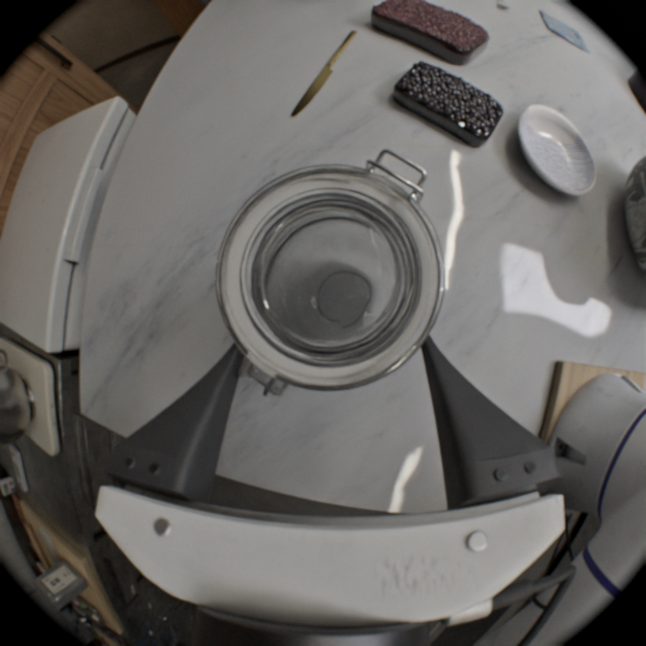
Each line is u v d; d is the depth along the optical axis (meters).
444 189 0.334
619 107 0.272
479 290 0.327
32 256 0.464
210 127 0.378
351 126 0.350
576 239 0.306
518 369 0.319
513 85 0.315
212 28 0.391
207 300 0.371
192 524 0.065
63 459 0.504
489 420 0.092
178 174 0.382
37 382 0.475
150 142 0.394
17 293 0.474
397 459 0.337
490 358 0.324
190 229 0.376
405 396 0.337
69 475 0.504
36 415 0.478
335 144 0.352
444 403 0.104
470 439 0.087
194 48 0.393
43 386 0.470
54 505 0.523
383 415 0.340
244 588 0.051
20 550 0.503
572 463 0.239
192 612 1.177
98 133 0.445
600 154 0.293
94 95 0.736
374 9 0.302
